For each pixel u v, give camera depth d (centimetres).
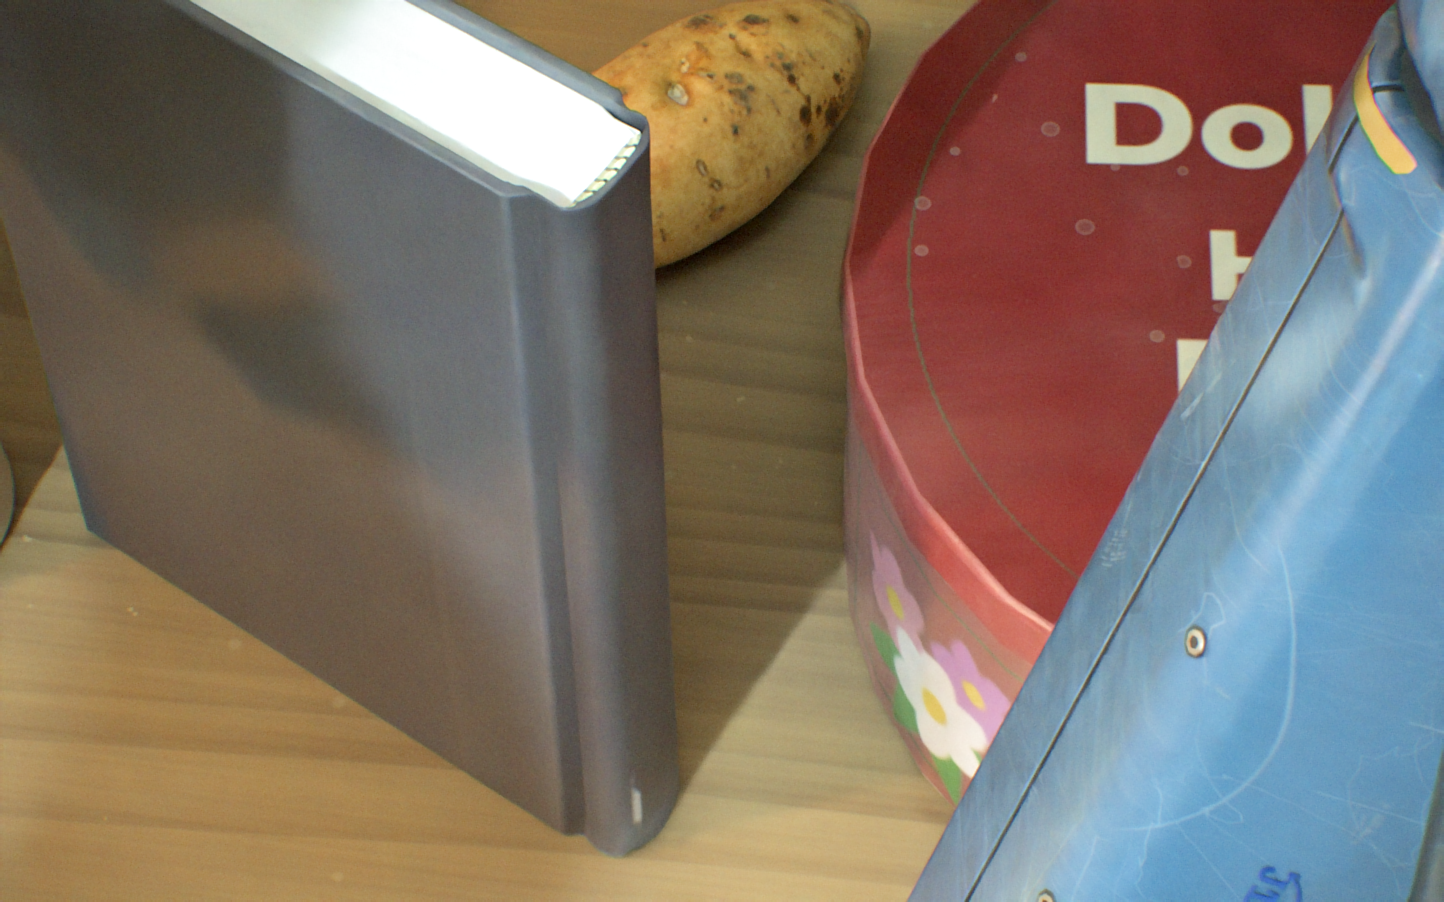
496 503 70.8
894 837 80.6
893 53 93.0
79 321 76.8
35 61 69.4
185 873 80.1
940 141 78.1
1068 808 49.3
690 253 87.4
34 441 86.4
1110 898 48.5
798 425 86.7
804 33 87.9
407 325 67.7
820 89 87.6
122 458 80.6
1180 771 47.3
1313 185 47.5
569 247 62.9
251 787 81.3
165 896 79.8
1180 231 76.8
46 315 77.6
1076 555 72.4
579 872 80.1
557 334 65.2
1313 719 46.7
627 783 78.1
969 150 78.0
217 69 65.2
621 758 77.2
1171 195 77.3
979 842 52.5
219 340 73.2
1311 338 45.9
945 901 53.2
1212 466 47.9
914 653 78.2
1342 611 45.8
